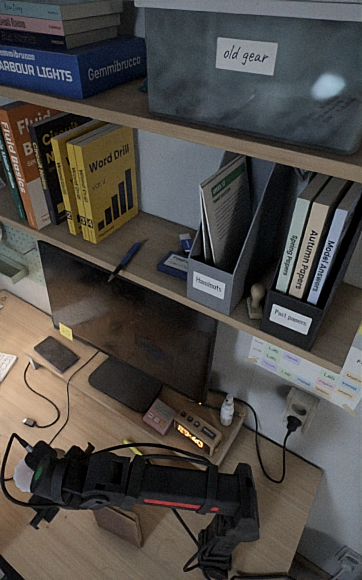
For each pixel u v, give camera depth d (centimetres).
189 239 80.8
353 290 70.4
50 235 84.5
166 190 84.6
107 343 109.3
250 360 100.8
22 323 152.0
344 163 41.2
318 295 54.3
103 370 120.6
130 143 79.4
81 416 121.7
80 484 64.3
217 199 60.4
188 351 91.7
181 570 91.6
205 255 63.6
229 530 63.4
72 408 123.8
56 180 82.4
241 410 111.3
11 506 102.2
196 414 110.5
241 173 65.5
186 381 98.3
